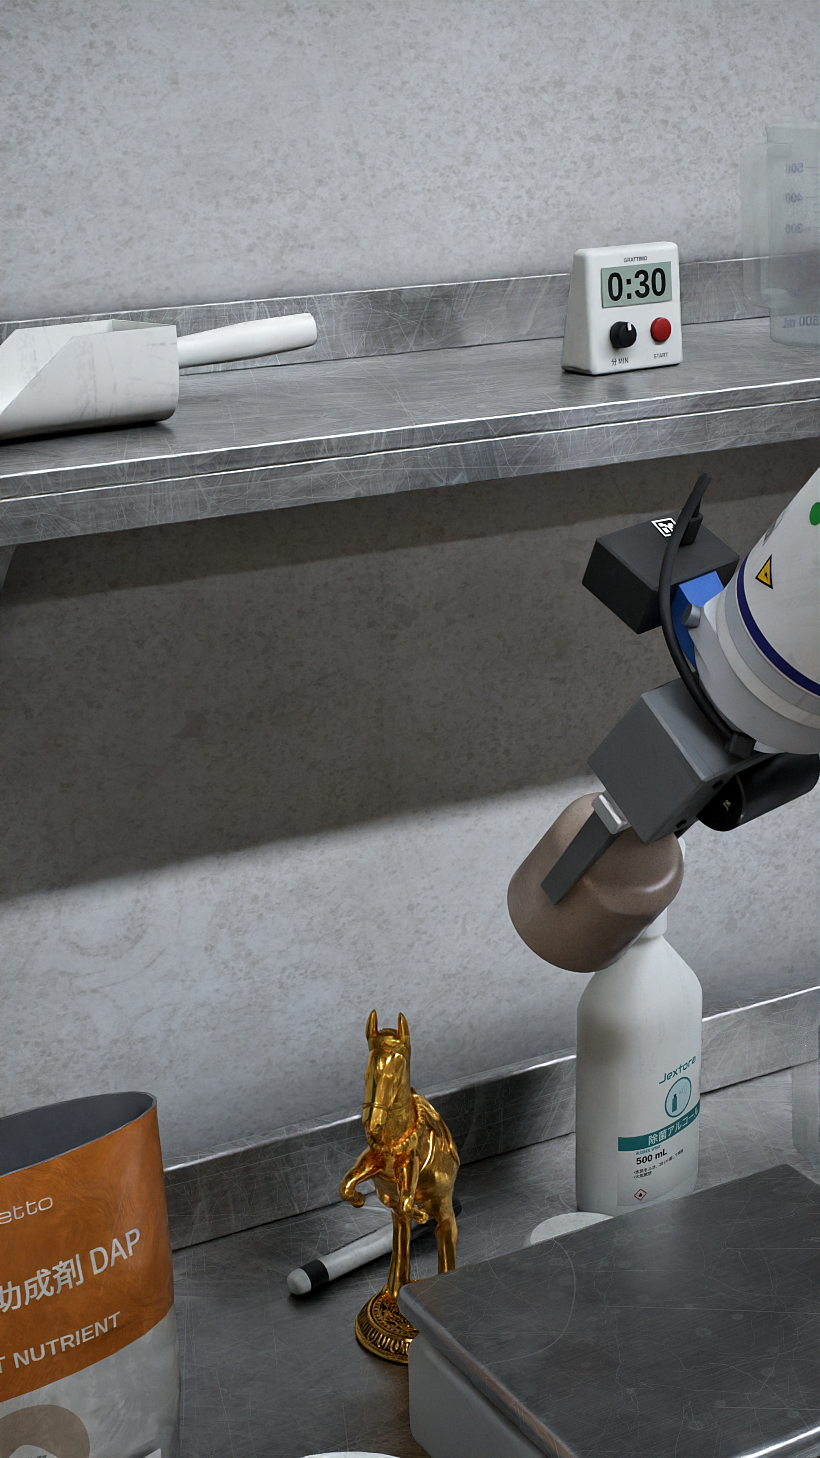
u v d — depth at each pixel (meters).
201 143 1.295
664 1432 1.056
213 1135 1.487
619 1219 1.244
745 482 1.561
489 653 1.493
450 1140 1.306
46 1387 1.100
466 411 1.186
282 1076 1.502
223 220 1.315
